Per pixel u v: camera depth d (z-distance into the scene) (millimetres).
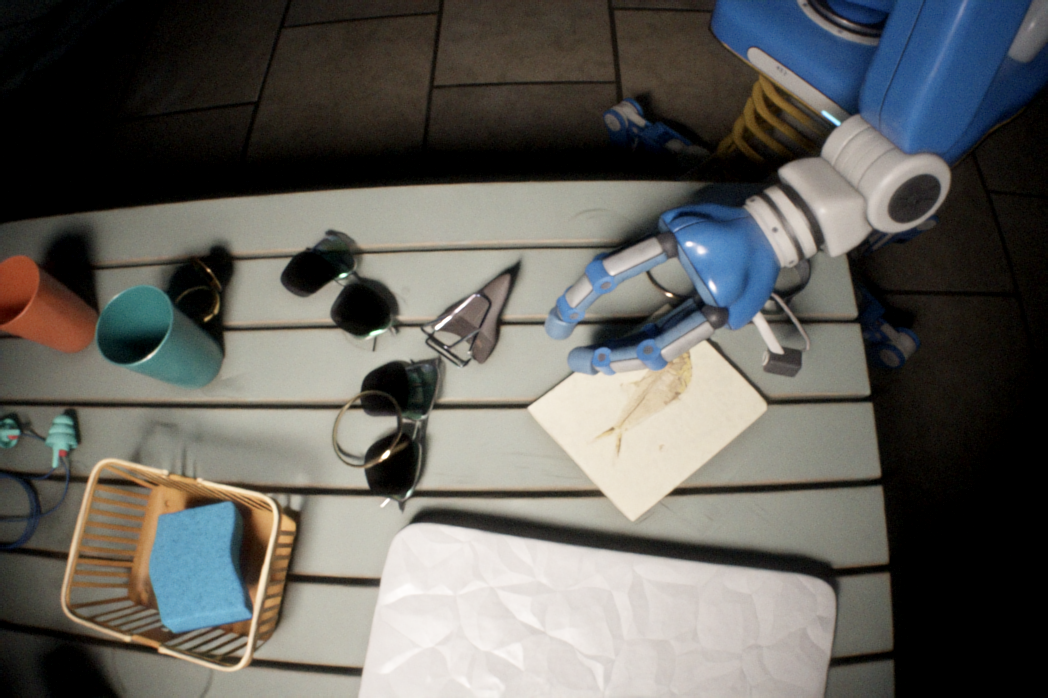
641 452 518
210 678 476
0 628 486
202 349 521
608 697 437
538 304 575
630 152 1281
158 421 549
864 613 480
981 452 1224
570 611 459
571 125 1501
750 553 501
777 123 916
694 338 434
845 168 413
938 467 1218
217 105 1573
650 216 600
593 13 1631
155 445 542
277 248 602
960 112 351
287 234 606
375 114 1532
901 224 416
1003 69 566
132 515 494
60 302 515
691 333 432
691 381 536
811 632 446
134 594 491
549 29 1613
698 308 488
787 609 453
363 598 498
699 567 466
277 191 1468
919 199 394
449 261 591
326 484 528
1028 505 1181
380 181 1468
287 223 610
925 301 1337
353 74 1581
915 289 1347
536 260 588
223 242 606
